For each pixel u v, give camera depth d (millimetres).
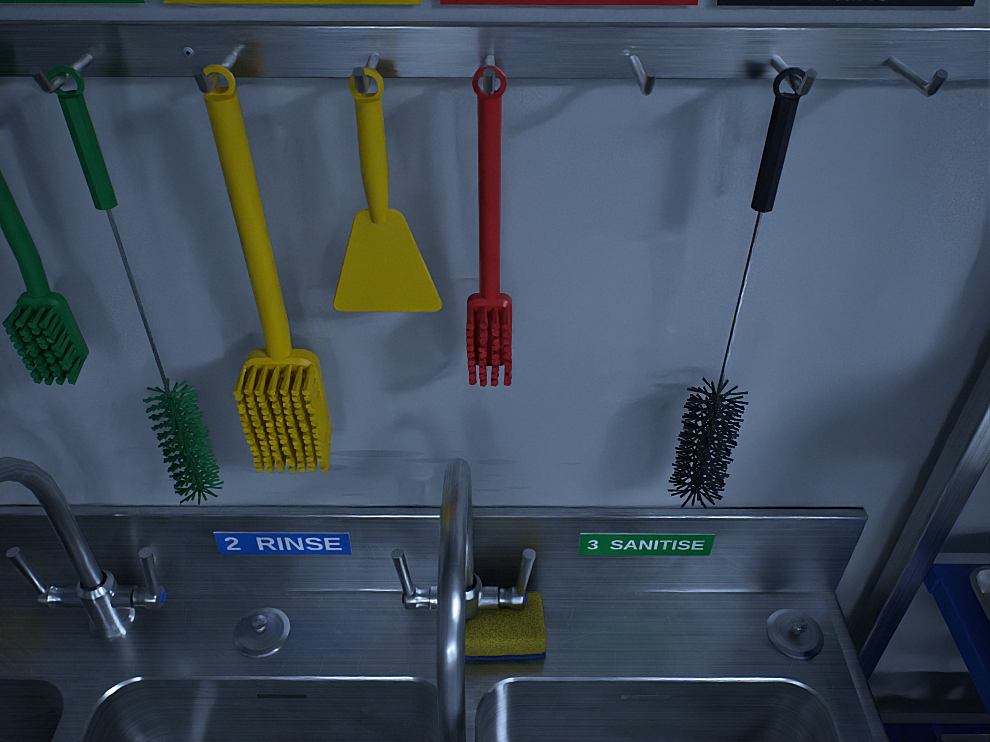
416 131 691
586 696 1002
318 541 1004
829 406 889
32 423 906
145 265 776
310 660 997
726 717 1030
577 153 704
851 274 781
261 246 696
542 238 757
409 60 638
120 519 981
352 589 1069
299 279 786
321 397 812
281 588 1068
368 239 681
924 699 1279
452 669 665
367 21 628
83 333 827
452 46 631
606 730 1049
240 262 774
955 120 685
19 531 996
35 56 636
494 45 631
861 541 1034
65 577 1054
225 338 831
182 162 710
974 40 628
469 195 729
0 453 936
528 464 947
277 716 1030
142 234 755
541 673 985
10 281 788
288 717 1031
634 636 1023
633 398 882
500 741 1051
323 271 780
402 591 1071
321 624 1035
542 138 695
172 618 1041
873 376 862
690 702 1010
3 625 1032
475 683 976
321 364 852
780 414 896
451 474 754
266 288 724
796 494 979
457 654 665
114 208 738
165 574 1049
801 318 814
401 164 710
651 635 1024
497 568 1041
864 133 692
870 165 710
